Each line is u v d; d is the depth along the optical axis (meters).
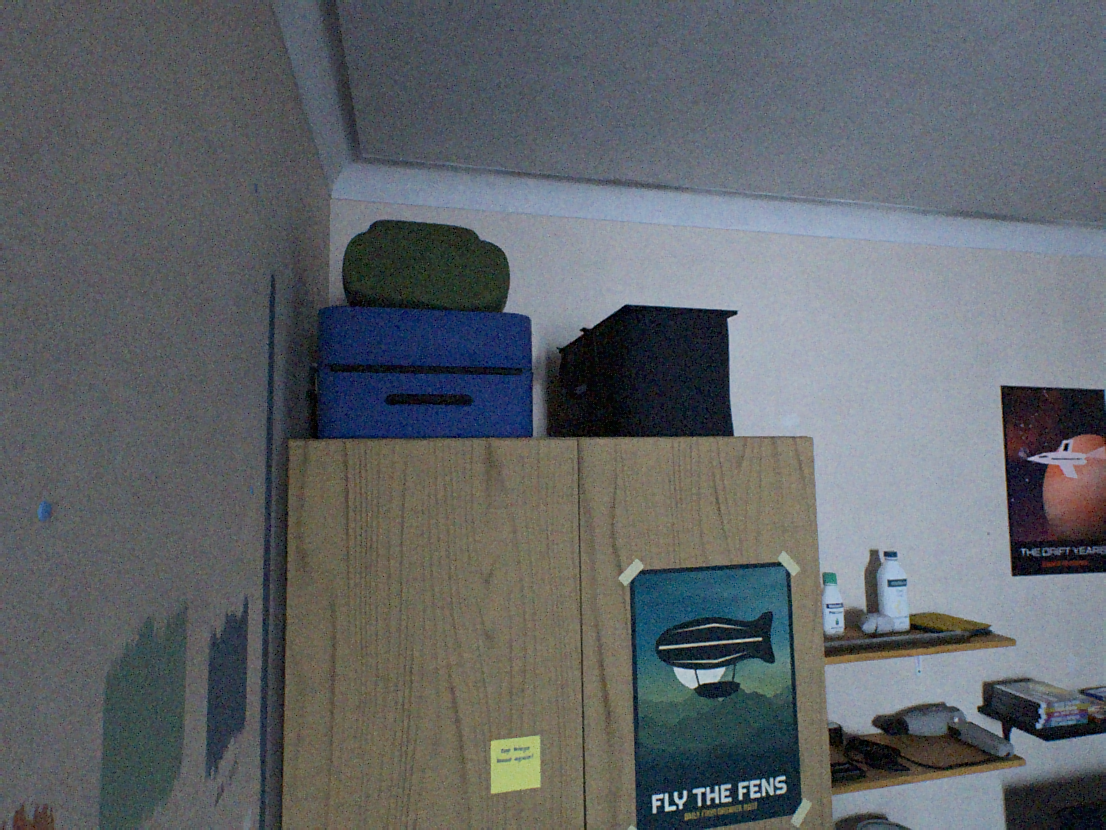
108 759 0.400
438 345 0.962
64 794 0.350
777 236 1.755
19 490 0.309
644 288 1.648
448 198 1.538
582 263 1.613
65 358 0.350
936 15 1.012
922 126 1.348
